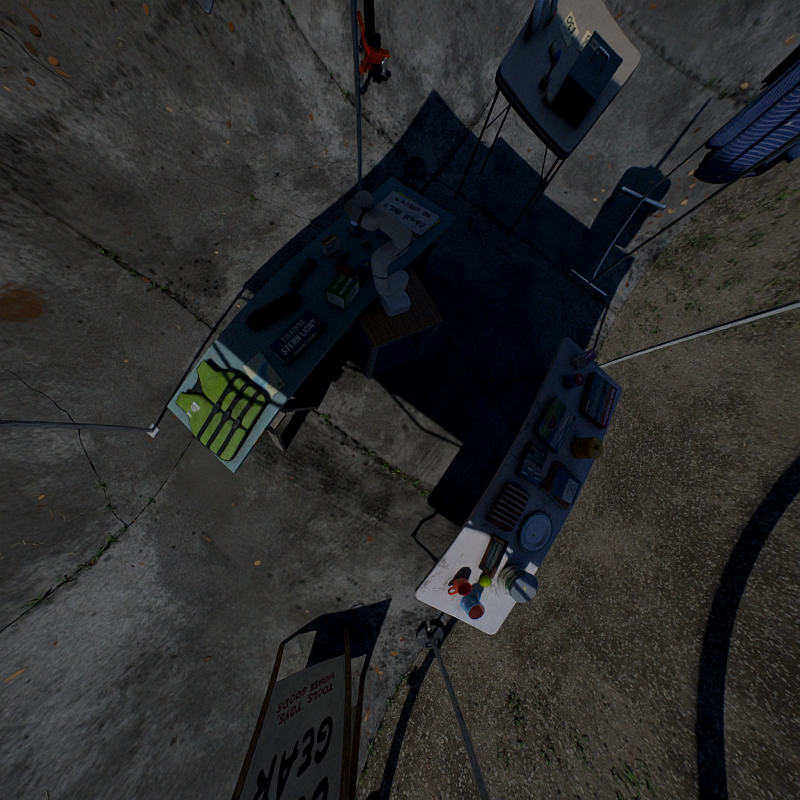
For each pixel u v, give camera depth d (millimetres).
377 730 1873
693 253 2728
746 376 2606
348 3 2570
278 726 1446
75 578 1791
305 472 2054
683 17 2894
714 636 2243
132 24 2303
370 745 1860
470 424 2223
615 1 2855
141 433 1929
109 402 1930
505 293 2412
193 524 1899
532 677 2039
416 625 1991
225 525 1933
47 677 1747
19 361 1918
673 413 2497
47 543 1802
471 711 1959
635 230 2708
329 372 2154
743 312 2687
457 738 1931
